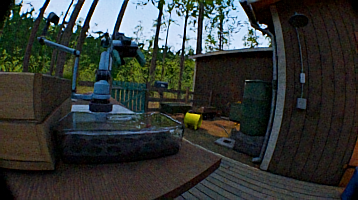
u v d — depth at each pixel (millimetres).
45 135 90
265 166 1117
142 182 168
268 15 1175
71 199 72
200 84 6143
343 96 407
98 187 122
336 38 379
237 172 1184
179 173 211
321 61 638
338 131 432
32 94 72
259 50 3601
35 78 74
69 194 77
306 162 712
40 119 84
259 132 1515
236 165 1348
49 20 242
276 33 1052
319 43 615
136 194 135
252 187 864
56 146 136
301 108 878
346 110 361
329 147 500
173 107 3026
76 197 81
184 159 270
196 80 6353
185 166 239
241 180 1018
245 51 4040
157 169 216
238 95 4602
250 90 1643
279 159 1007
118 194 124
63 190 77
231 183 988
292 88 974
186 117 3024
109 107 597
